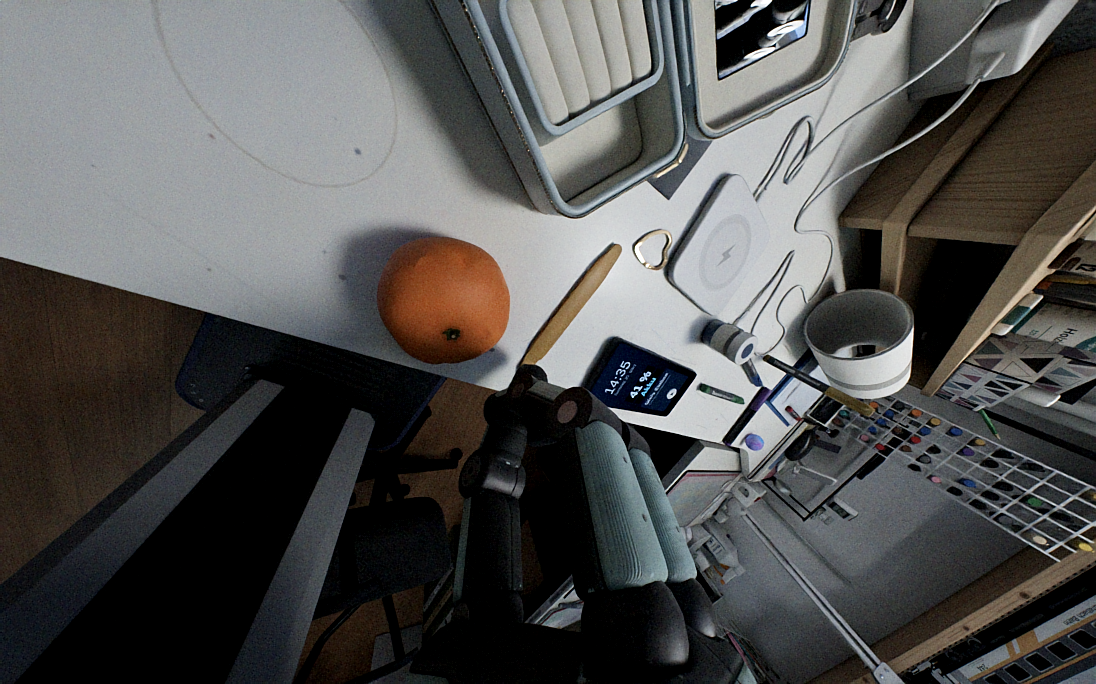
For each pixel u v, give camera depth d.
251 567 0.311
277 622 0.292
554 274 0.175
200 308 0.108
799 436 0.676
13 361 0.491
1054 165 0.170
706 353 0.302
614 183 0.122
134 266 0.093
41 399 0.537
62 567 0.219
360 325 0.141
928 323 0.393
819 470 0.883
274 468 0.411
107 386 0.578
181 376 0.459
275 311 0.121
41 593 0.204
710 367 0.322
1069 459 0.530
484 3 0.086
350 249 0.122
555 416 0.097
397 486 1.033
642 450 0.112
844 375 0.356
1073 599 0.429
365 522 0.587
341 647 1.722
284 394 0.519
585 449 0.079
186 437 0.364
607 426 0.087
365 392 0.636
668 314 0.241
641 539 0.060
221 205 0.096
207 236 0.098
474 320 0.122
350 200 0.113
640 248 0.192
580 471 0.075
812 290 0.337
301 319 0.127
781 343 0.377
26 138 0.070
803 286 0.321
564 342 0.208
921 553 0.654
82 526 0.248
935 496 0.666
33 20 0.062
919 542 0.662
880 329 0.373
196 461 0.346
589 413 0.087
